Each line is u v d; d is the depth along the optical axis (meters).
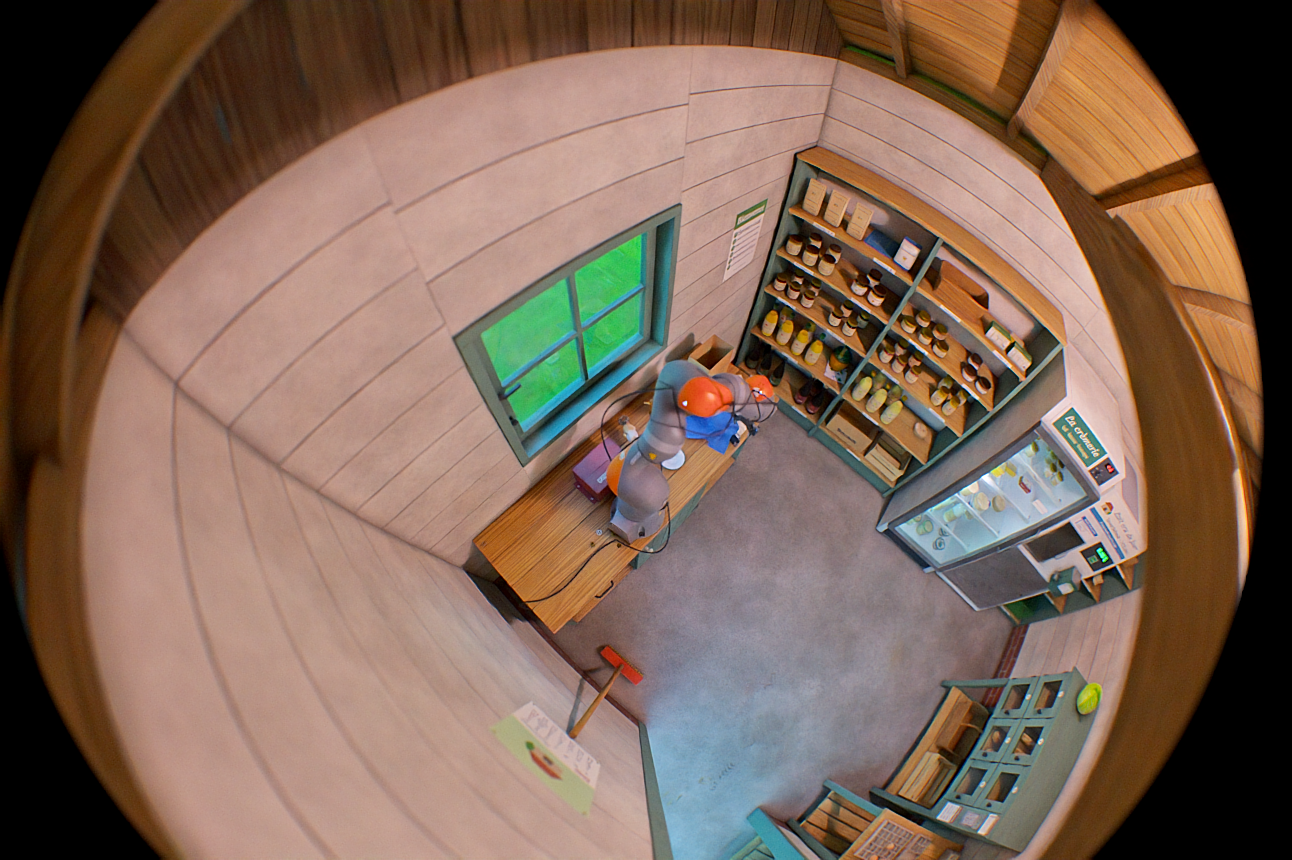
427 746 0.436
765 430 2.974
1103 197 0.536
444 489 1.297
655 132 0.920
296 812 0.138
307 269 0.524
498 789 0.464
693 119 0.972
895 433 2.257
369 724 0.369
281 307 0.521
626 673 2.069
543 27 0.488
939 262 1.580
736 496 2.715
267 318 0.507
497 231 0.816
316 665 0.374
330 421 0.764
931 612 2.189
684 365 1.197
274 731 0.208
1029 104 0.485
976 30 0.393
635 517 1.530
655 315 1.750
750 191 1.526
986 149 0.954
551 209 0.885
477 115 0.568
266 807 0.112
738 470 2.813
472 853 0.265
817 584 2.381
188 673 0.150
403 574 1.016
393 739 0.384
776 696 2.022
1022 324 1.343
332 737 0.283
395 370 0.844
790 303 2.258
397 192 0.571
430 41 0.382
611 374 1.804
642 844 0.554
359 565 0.782
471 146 0.613
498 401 1.218
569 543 1.683
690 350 2.211
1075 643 1.140
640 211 1.129
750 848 1.378
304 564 0.547
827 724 1.883
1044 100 0.428
